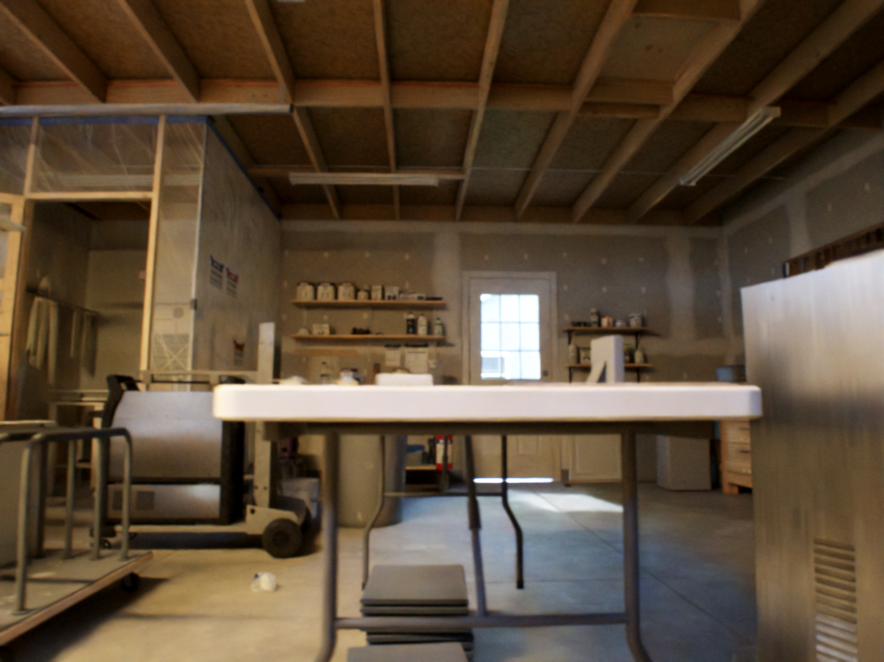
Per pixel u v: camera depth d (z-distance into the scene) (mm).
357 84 3623
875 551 889
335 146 4655
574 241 5991
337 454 933
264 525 2759
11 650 1439
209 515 2786
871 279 920
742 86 3710
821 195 4521
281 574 2448
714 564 2567
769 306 1109
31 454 1566
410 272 5879
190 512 2777
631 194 5690
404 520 3678
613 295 5937
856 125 3858
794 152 4258
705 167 4501
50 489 4413
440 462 4931
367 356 5756
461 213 6020
